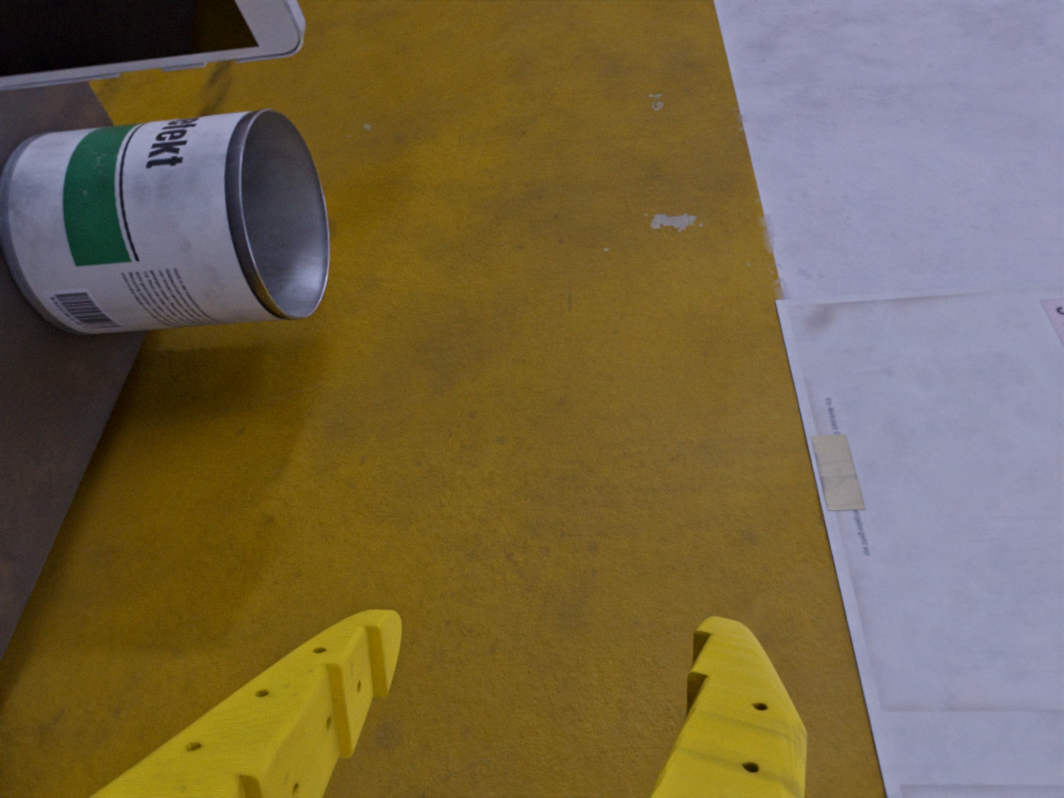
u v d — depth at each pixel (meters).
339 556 0.371
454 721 0.318
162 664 0.350
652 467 0.378
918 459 0.360
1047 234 0.436
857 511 0.349
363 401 0.429
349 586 0.361
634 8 0.652
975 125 0.502
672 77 0.582
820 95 0.544
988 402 0.374
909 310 0.415
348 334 0.462
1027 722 0.289
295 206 0.430
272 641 0.350
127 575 0.381
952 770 0.282
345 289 0.487
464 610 0.346
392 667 0.113
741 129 0.532
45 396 0.373
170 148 0.345
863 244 0.450
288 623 0.354
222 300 0.360
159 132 0.354
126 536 0.395
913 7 0.596
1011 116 0.502
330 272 0.499
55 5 0.284
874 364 0.396
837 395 0.388
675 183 0.506
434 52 0.653
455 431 0.408
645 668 0.320
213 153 0.340
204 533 0.390
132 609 0.369
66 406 0.386
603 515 0.366
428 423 0.413
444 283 0.478
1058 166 0.468
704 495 0.365
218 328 0.481
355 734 0.103
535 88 0.598
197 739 0.085
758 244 0.462
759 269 0.449
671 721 0.306
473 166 0.547
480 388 0.423
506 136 0.564
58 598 0.378
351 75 0.648
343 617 0.352
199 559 0.381
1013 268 0.424
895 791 0.281
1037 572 0.321
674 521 0.359
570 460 0.387
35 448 0.365
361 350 0.453
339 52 0.675
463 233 0.504
